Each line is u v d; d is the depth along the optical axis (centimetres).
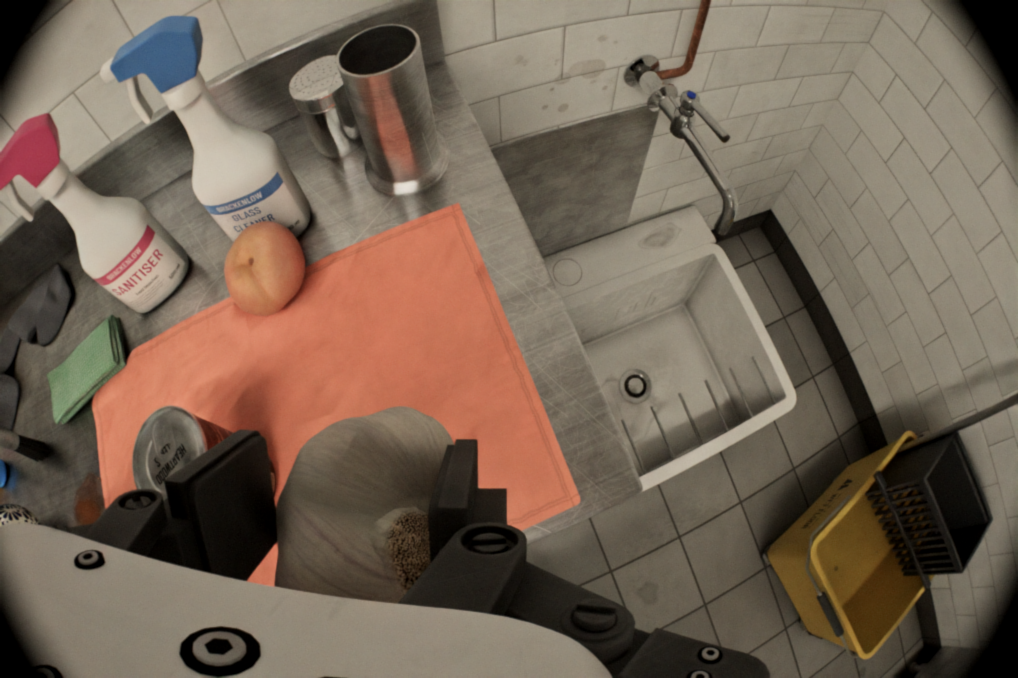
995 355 69.8
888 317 105.2
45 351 45.2
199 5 36.3
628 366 134.4
